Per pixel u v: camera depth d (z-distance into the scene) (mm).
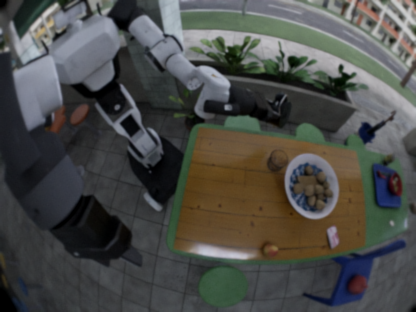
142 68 1350
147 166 1211
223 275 719
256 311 845
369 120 1874
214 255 537
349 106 1298
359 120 1856
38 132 82
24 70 52
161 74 1411
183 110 1870
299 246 535
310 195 581
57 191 89
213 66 1616
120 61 1366
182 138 1680
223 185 679
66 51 272
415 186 1181
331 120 1566
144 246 1151
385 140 1679
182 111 1862
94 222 123
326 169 641
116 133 1728
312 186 588
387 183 622
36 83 67
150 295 916
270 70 1248
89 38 309
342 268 674
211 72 402
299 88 1372
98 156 1576
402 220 469
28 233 913
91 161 1543
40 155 72
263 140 786
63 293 655
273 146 769
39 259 782
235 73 1510
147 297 901
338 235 533
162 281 1001
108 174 1473
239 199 649
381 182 633
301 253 518
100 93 552
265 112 483
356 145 1123
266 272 1041
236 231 584
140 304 849
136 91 1783
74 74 345
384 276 661
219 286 685
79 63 336
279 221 596
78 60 326
